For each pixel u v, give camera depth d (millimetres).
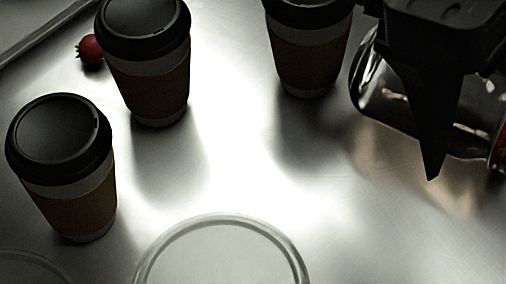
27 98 746
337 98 735
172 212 682
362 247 661
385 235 665
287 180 694
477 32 387
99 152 592
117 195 692
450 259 653
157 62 648
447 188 685
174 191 692
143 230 675
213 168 702
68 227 641
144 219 680
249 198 686
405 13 399
